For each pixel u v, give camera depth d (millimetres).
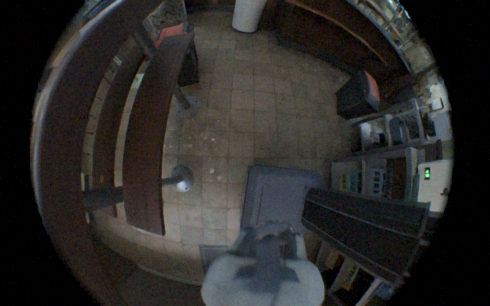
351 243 243
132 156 279
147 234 747
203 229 820
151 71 323
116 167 800
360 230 233
